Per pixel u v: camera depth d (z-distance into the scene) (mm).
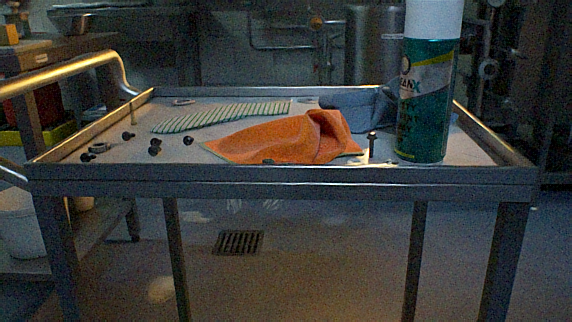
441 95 487
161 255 1781
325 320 1419
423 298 1512
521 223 487
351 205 2166
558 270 1646
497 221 508
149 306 1493
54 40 1374
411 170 471
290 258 1749
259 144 598
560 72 1845
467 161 533
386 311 1454
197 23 3224
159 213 2117
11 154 2920
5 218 1343
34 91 3031
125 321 1426
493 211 2086
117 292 1565
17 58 1059
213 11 3185
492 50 2255
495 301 529
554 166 2247
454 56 477
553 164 2256
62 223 533
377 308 1469
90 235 1548
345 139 540
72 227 1601
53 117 3172
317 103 810
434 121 497
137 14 2721
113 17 2765
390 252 1778
